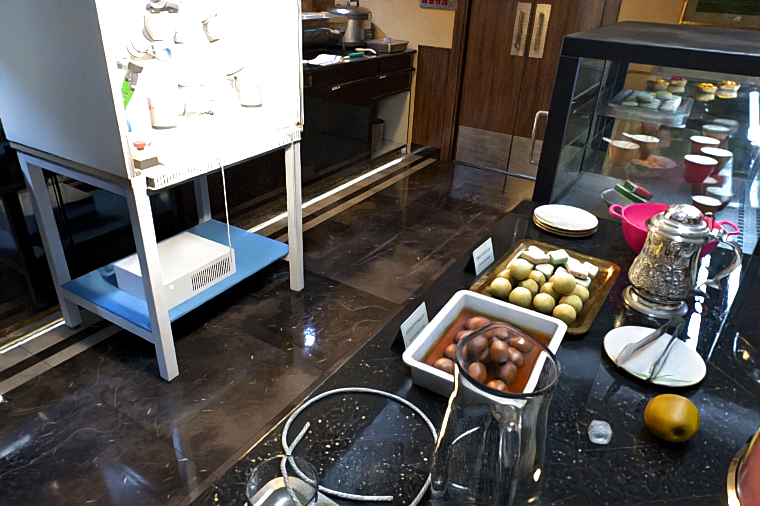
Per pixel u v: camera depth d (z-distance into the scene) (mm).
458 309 915
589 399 779
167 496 1622
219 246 2317
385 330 907
